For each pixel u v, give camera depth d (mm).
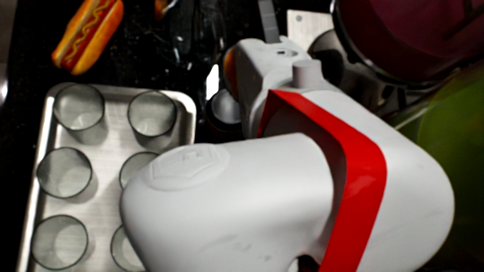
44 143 659
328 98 260
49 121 670
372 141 196
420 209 195
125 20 757
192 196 183
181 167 195
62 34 729
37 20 728
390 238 197
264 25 365
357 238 191
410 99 791
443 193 196
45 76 705
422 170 191
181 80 745
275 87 311
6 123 675
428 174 192
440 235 204
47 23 730
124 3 765
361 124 220
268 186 187
